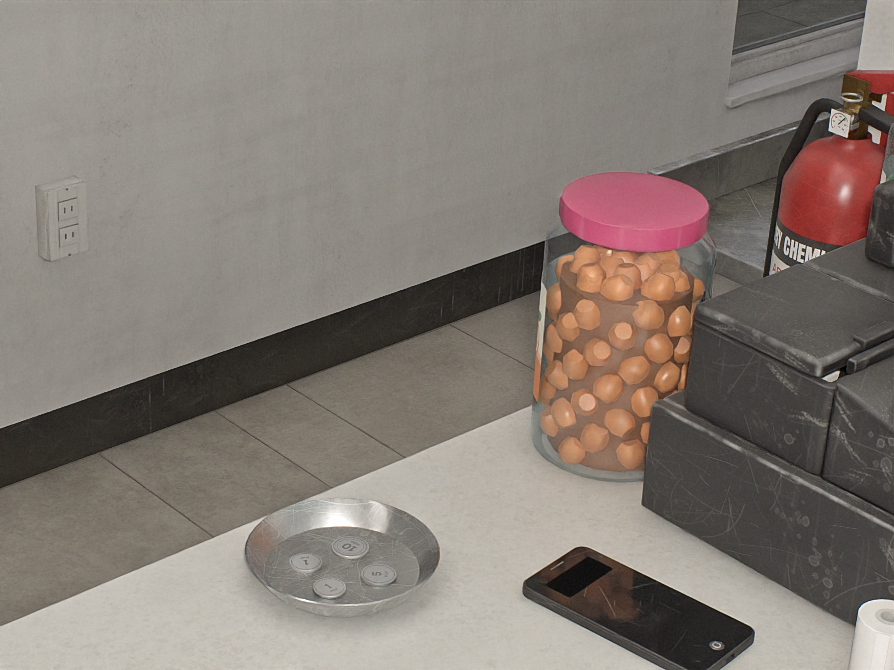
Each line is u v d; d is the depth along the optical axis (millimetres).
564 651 1306
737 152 2794
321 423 3415
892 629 1248
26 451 3184
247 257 3358
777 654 1314
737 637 1314
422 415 3458
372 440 3372
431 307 3731
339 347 3597
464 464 1516
